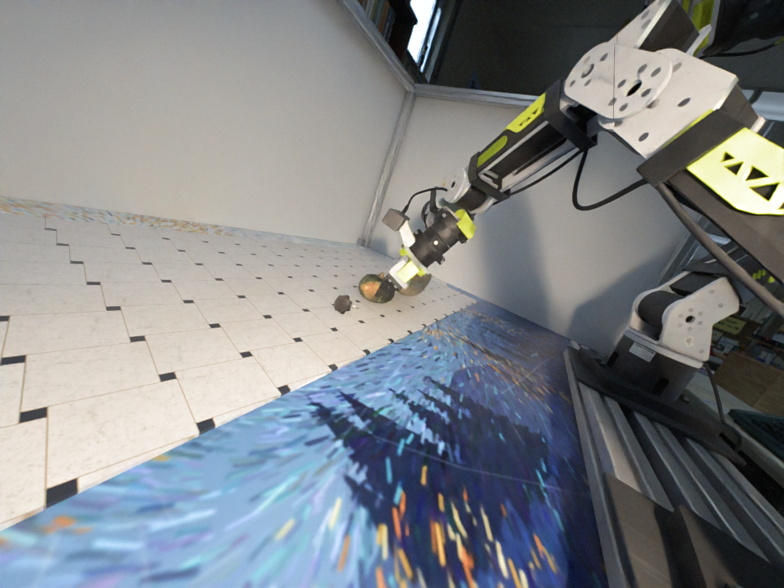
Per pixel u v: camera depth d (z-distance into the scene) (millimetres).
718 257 141
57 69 389
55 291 244
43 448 136
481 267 939
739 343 5753
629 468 231
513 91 2999
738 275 133
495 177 417
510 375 422
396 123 1025
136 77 453
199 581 115
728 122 152
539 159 360
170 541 123
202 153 570
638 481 228
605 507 213
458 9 1750
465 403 308
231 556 125
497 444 261
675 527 168
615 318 765
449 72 1985
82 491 128
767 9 292
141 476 142
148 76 463
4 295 220
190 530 129
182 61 489
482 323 648
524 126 307
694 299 361
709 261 390
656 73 193
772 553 203
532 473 241
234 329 283
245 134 622
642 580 135
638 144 198
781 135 2265
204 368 220
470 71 2232
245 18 536
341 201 959
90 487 131
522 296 880
